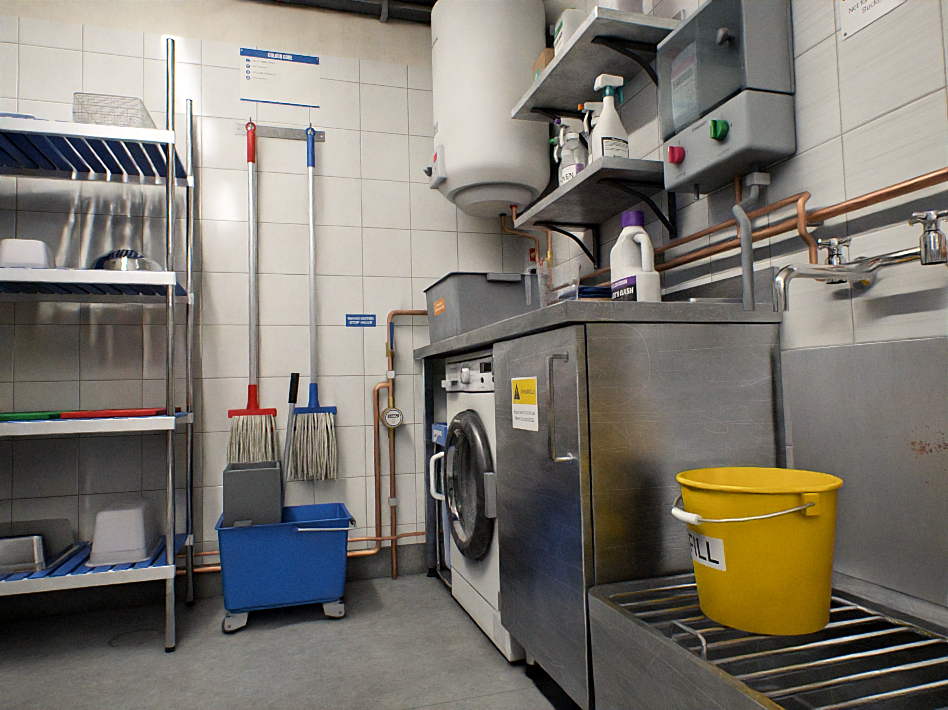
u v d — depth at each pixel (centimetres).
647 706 96.2
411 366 262.1
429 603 221.3
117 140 190.6
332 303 254.4
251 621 208.3
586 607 120.1
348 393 254.1
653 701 94.5
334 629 199.4
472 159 225.7
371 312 258.7
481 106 225.7
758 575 95.0
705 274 160.9
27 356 222.7
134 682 166.0
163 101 240.7
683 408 128.7
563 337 127.8
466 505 212.6
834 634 112.8
